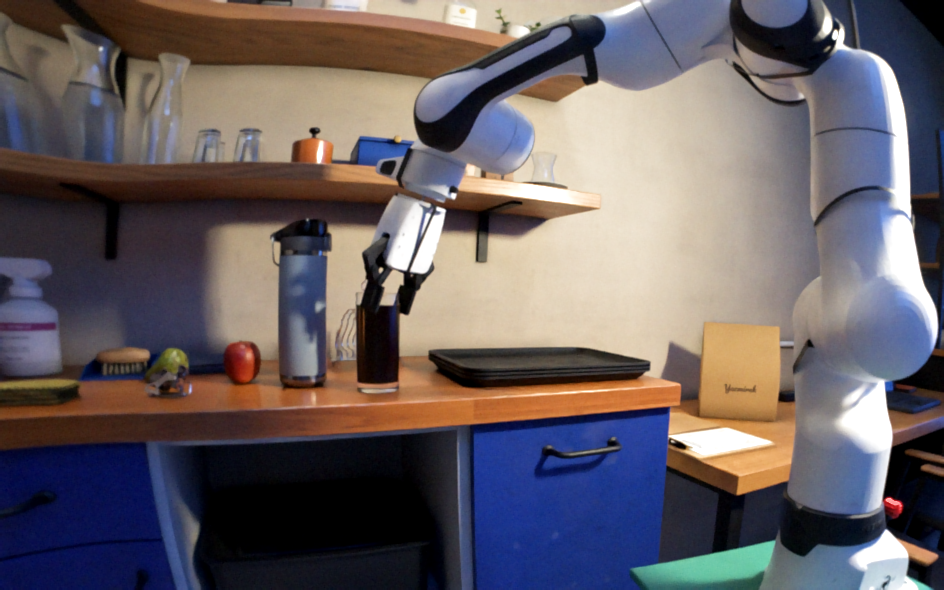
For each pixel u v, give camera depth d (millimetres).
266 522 953
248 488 987
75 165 568
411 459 1090
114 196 700
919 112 2428
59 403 478
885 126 455
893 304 408
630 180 1451
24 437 422
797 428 550
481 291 1261
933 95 2552
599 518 944
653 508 1012
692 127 1549
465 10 967
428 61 1011
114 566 498
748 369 1384
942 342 2160
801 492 533
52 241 703
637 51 547
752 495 1913
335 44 867
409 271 743
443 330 1222
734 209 1682
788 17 428
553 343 1385
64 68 683
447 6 951
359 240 1088
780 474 1014
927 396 1873
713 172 1615
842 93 467
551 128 1301
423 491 1013
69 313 732
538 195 1051
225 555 800
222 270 928
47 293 708
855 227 465
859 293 426
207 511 861
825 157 492
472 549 830
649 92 1448
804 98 582
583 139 1355
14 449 433
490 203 1102
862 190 458
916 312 405
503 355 1119
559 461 883
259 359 755
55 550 461
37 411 442
